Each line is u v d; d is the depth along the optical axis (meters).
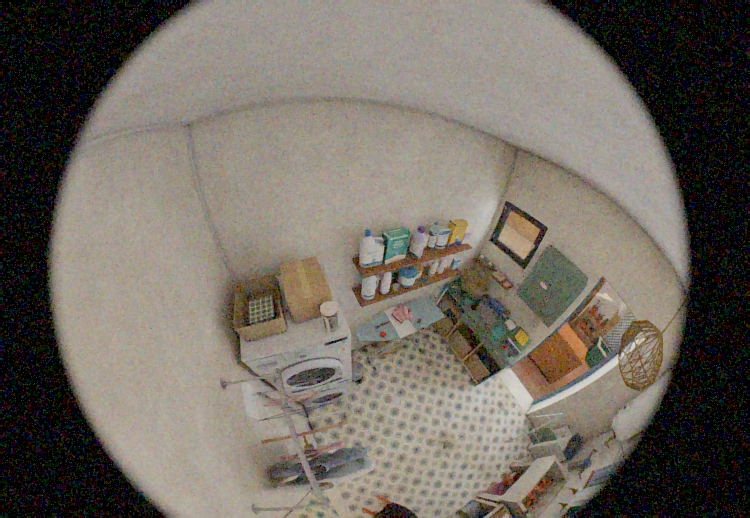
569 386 1.231
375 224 1.366
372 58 0.235
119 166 0.132
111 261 0.152
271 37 0.107
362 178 1.093
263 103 0.589
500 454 1.308
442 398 2.078
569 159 0.549
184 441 0.189
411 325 1.982
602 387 0.663
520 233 6.211
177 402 0.258
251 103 0.547
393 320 2.022
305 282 0.944
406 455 1.510
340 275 1.548
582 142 0.232
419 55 0.195
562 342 1.812
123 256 0.199
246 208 0.898
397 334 1.897
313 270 1.015
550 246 1.350
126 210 0.202
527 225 5.815
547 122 0.280
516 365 2.348
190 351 0.436
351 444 1.611
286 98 0.607
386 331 1.919
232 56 0.120
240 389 0.696
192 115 0.368
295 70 0.277
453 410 1.934
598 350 1.771
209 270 0.769
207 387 0.445
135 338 0.198
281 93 0.494
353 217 1.252
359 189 1.135
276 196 0.941
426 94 0.500
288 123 0.715
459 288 2.424
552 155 0.754
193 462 0.161
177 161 0.451
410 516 0.552
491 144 1.264
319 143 0.853
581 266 1.082
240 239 0.989
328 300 0.948
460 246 1.735
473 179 1.461
